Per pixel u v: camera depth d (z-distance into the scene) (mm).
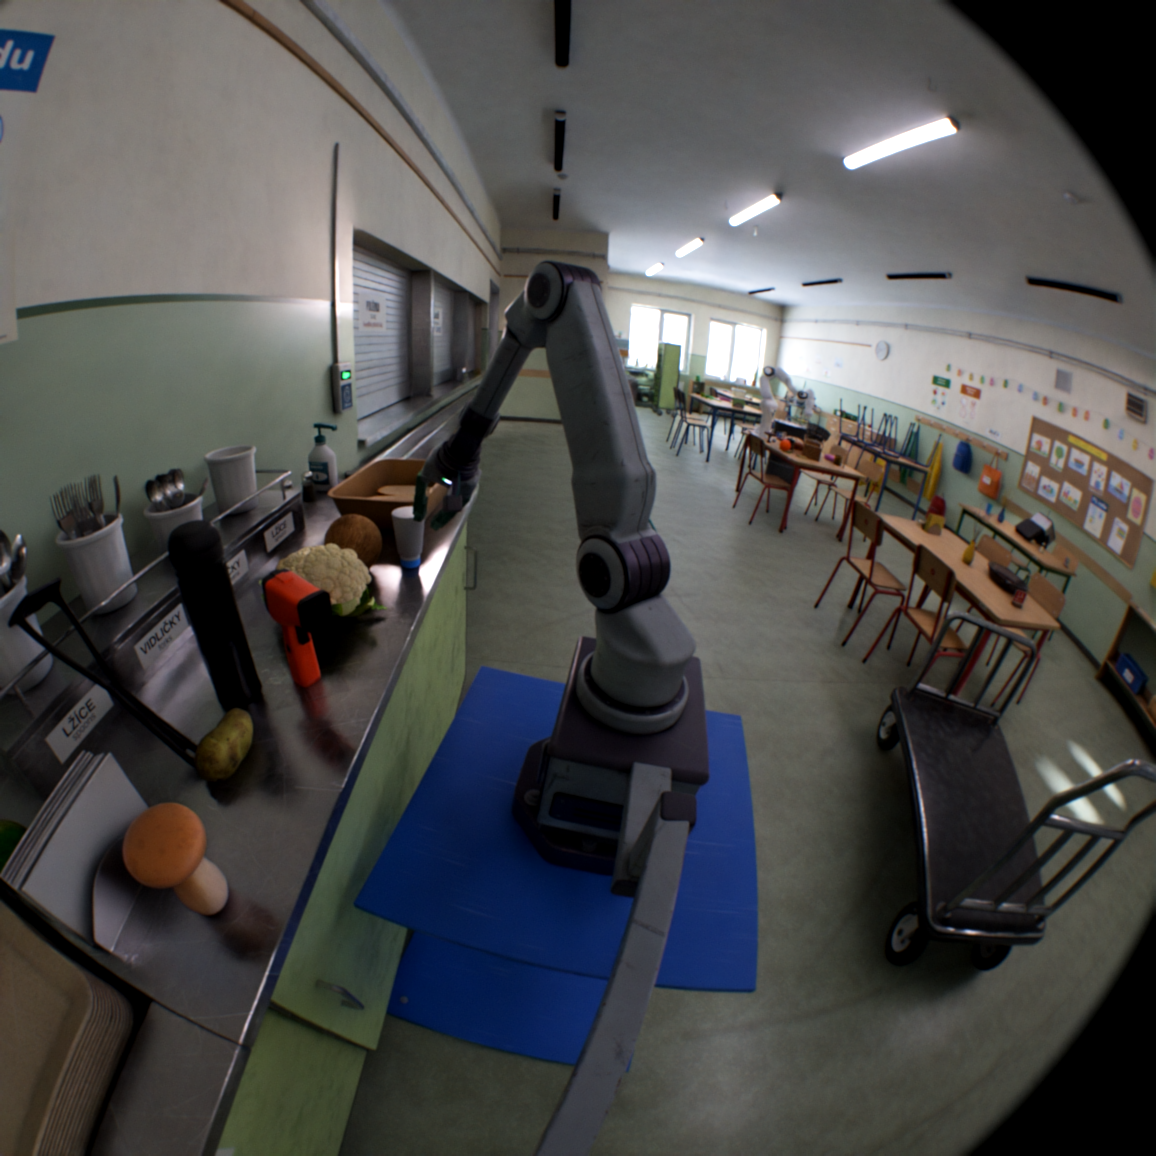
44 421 484
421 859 526
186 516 707
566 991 820
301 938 366
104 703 485
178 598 643
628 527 432
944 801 821
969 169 691
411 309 2721
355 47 845
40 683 416
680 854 237
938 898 575
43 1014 142
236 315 915
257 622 724
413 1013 771
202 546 450
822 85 858
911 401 4501
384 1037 717
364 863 572
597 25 997
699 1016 712
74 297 465
